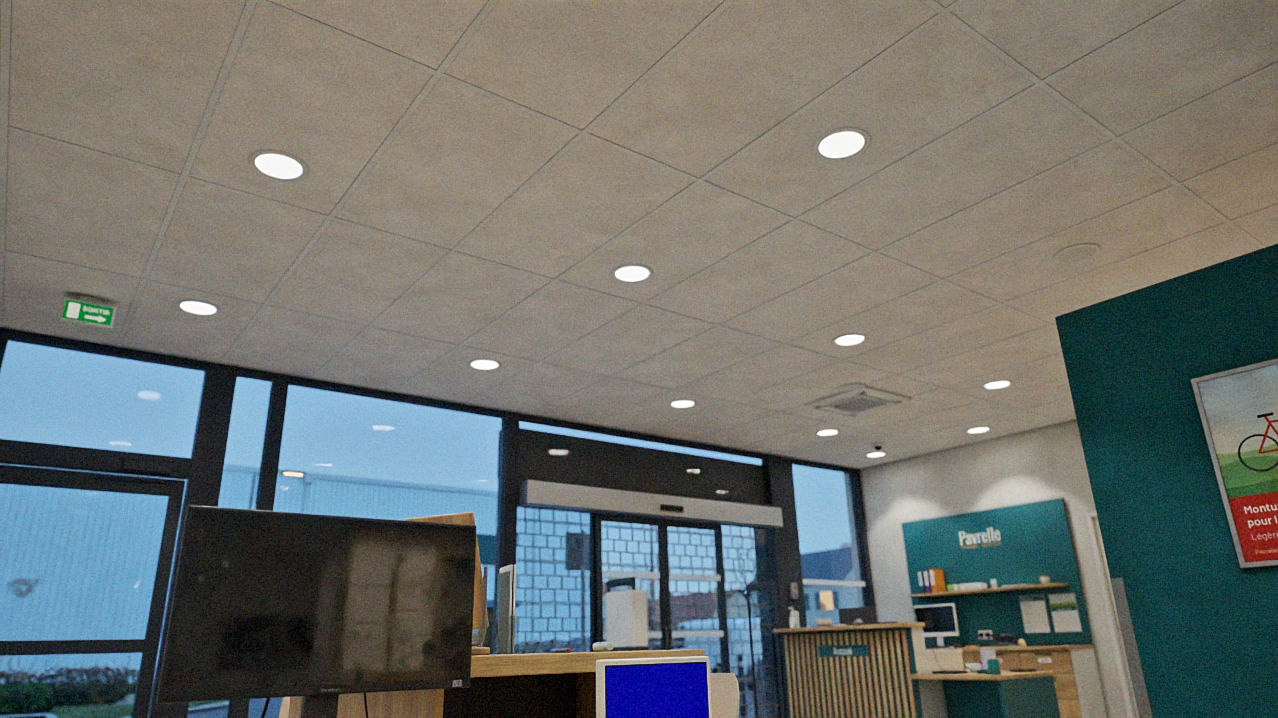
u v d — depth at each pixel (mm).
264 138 3136
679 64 2799
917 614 8207
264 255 4043
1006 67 2858
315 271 4225
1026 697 5479
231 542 1378
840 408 6801
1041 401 6899
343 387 5968
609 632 5524
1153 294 3253
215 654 1318
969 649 7421
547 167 3368
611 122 3097
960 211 3802
